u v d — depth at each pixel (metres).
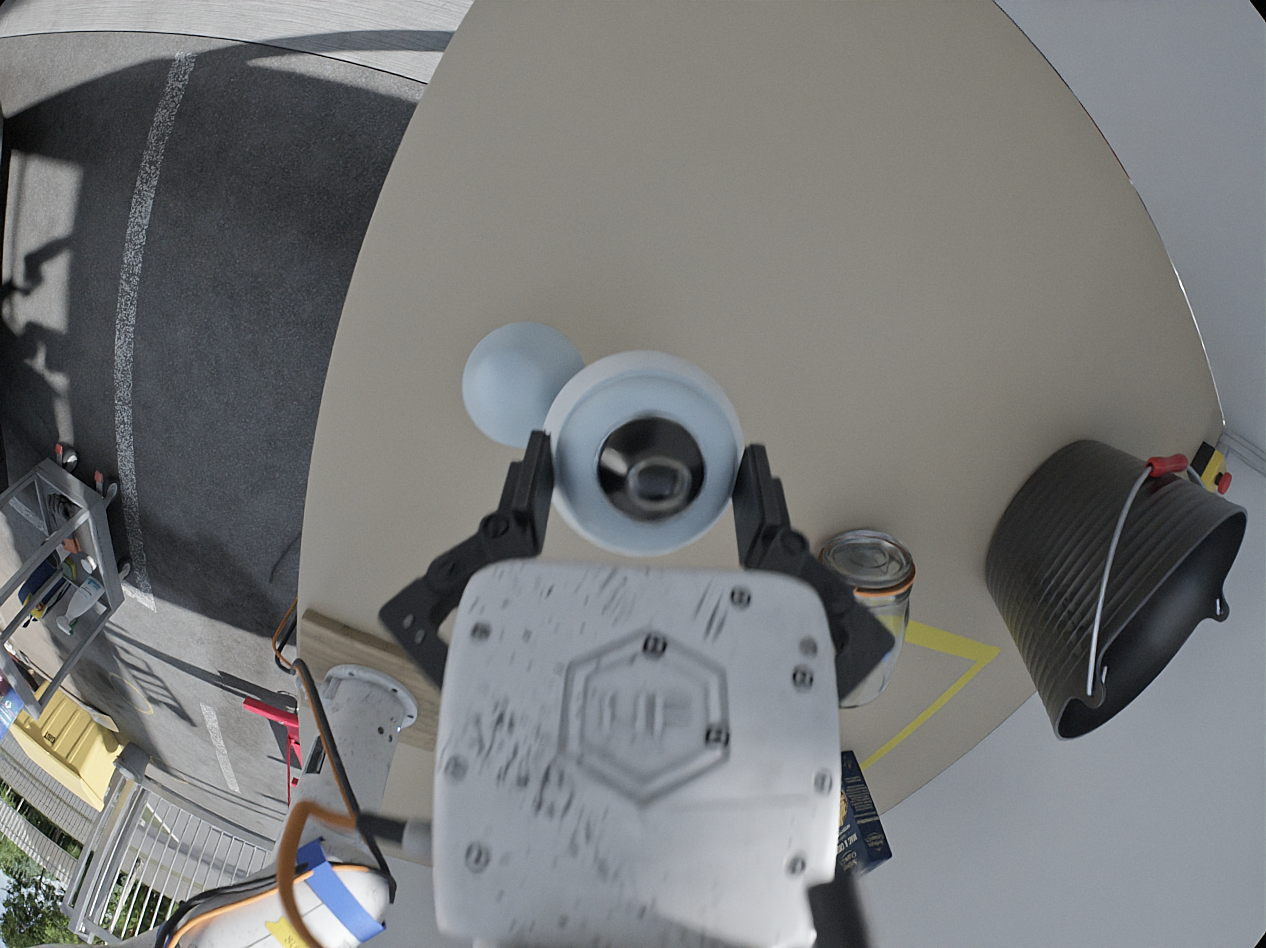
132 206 0.780
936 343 0.374
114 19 0.438
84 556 1.103
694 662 0.112
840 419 0.405
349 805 0.314
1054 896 0.448
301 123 0.795
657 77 0.268
